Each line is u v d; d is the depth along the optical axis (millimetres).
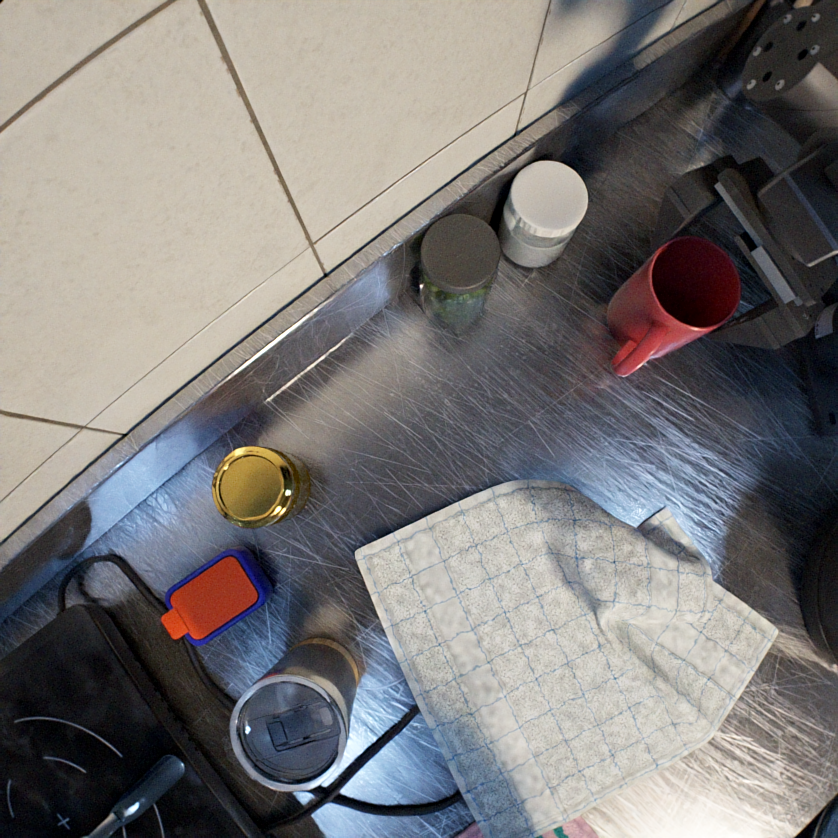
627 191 510
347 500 470
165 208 227
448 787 439
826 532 453
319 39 205
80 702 386
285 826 425
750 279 499
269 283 350
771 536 468
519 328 491
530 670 448
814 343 469
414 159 343
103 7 134
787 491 473
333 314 418
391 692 449
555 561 458
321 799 426
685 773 441
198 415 398
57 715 384
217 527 466
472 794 429
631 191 510
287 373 457
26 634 451
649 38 416
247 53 187
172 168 210
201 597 429
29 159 159
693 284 457
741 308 496
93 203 196
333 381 483
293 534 466
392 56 243
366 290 423
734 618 455
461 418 480
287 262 343
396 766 441
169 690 447
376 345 488
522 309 493
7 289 197
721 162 339
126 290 254
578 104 412
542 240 456
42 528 367
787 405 484
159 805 377
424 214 398
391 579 458
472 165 411
